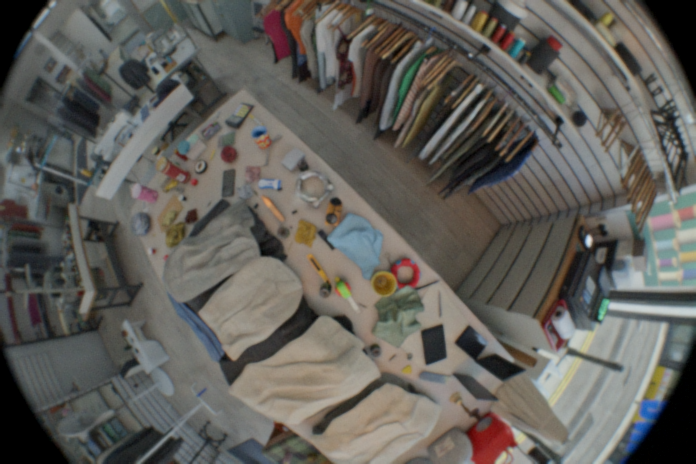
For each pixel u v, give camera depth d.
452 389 0.766
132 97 1.812
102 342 1.354
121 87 1.533
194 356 1.484
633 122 0.275
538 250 1.010
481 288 1.318
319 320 0.732
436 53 0.830
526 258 1.079
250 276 0.700
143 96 2.099
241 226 0.694
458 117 1.028
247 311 0.659
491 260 1.472
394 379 0.776
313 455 0.877
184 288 0.663
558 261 0.783
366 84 1.201
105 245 1.346
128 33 2.512
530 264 1.004
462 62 0.952
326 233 0.906
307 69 1.826
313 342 0.652
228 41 2.258
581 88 0.456
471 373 0.781
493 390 0.776
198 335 0.780
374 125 1.653
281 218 0.886
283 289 0.764
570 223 0.841
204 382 1.431
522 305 0.839
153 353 1.295
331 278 0.872
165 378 1.364
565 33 0.338
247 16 1.842
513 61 0.570
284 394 0.614
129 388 1.003
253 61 2.128
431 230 1.753
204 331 0.731
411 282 0.846
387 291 0.801
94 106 1.262
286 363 0.658
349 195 0.938
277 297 0.735
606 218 0.603
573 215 0.877
